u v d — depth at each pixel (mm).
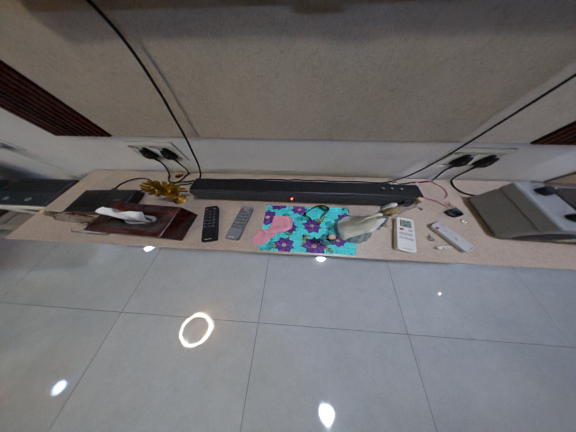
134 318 683
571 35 181
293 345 620
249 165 506
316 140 383
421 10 169
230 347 619
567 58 201
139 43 210
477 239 380
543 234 311
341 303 705
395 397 534
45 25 197
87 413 523
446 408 518
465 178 512
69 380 571
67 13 186
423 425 498
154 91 272
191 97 279
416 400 529
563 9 164
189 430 499
